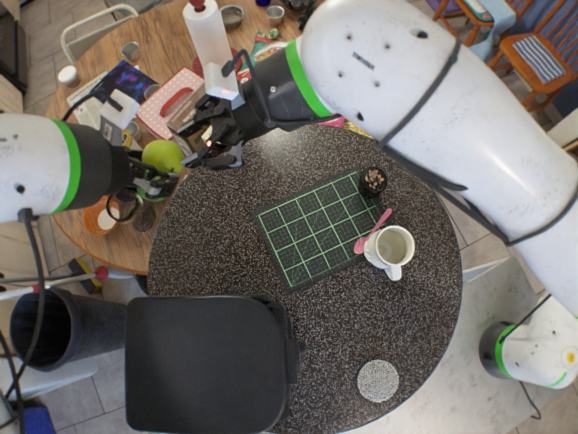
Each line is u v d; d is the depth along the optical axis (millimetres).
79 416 1638
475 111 213
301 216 808
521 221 250
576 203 226
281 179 838
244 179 841
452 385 777
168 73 1314
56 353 1337
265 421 404
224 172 848
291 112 386
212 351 430
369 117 244
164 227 813
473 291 840
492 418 747
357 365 714
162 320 442
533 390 759
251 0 1419
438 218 799
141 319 443
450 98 212
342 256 779
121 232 1132
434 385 780
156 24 1401
